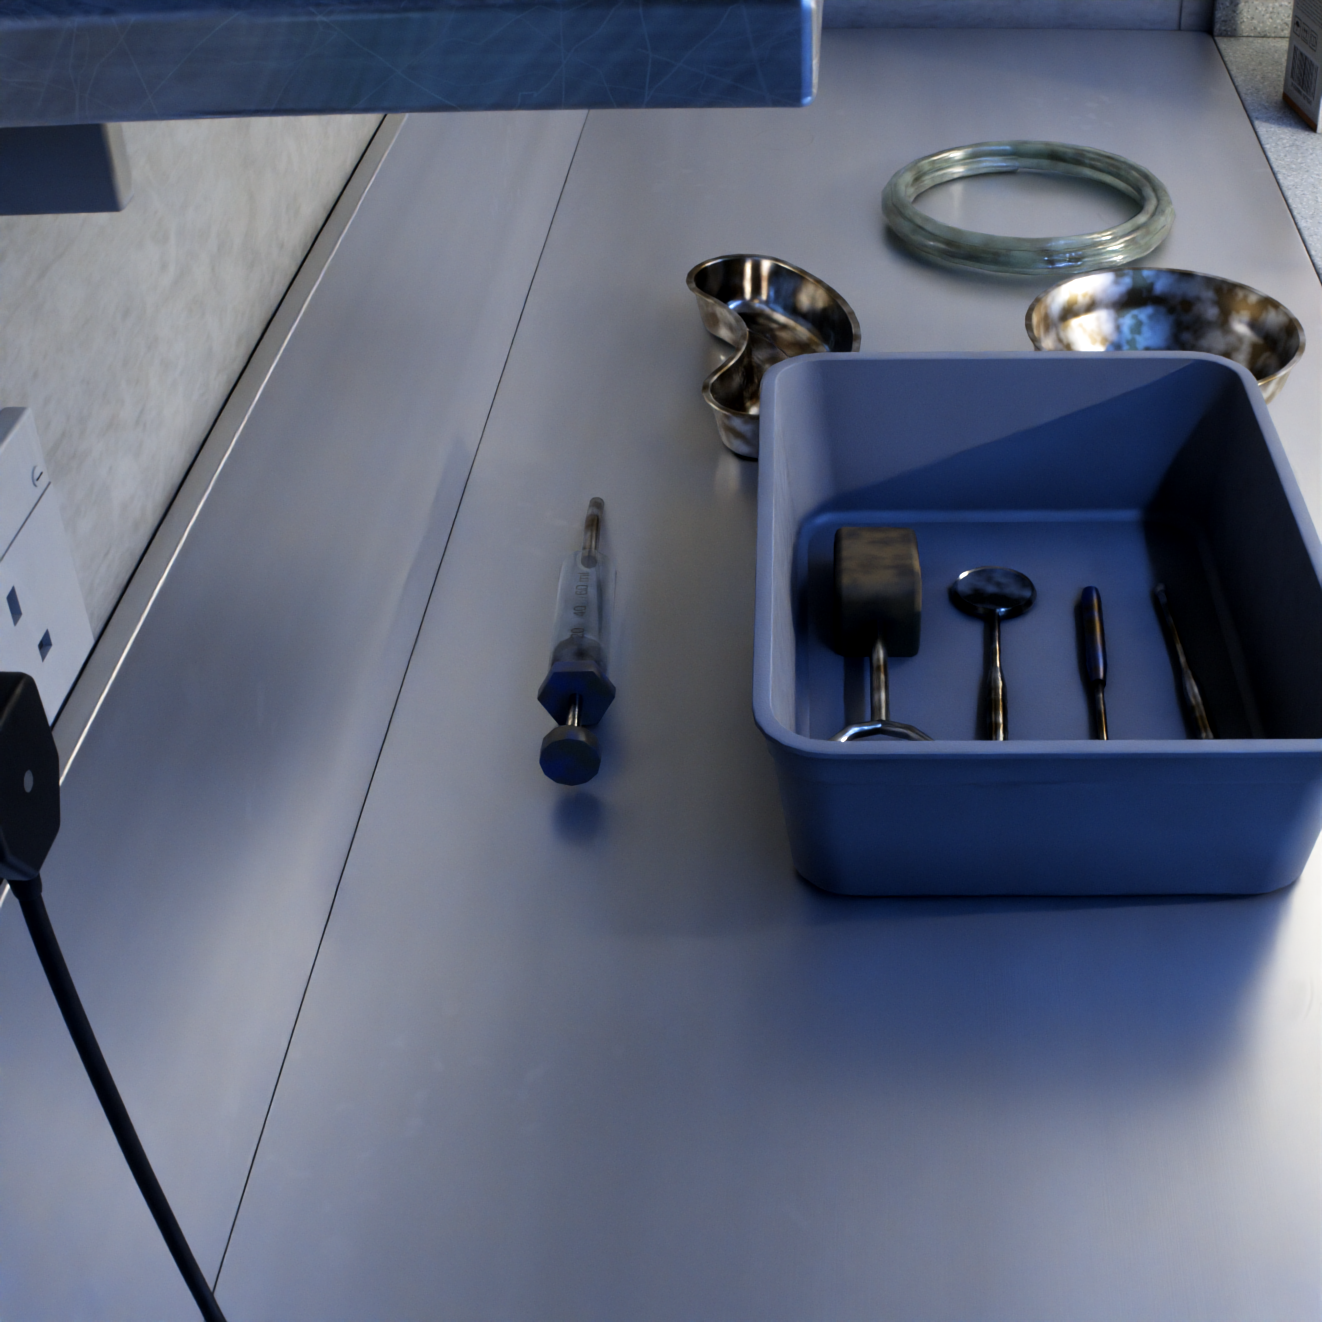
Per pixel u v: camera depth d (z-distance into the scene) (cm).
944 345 140.4
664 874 97.3
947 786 89.1
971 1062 86.5
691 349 141.6
